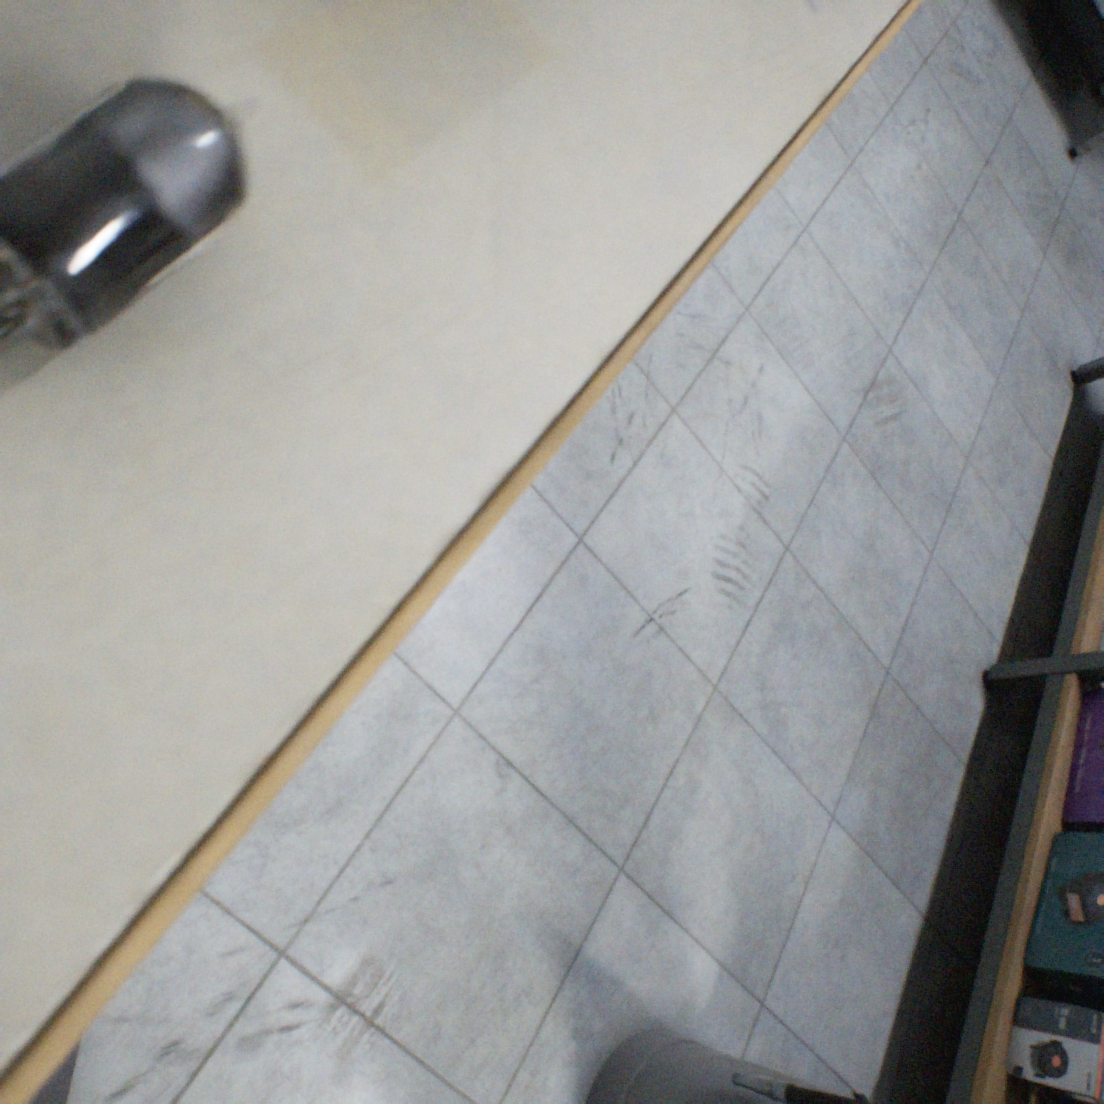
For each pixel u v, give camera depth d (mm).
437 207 134
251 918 797
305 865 836
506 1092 902
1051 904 1231
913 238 1854
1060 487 2001
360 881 863
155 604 97
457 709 968
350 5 133
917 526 1607
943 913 1394
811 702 1322
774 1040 1129
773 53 203
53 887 86
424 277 129
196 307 108
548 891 984
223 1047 761
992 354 1950
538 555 1082
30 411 94
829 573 1420
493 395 132
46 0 106
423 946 885
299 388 114
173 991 748
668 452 1262
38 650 90
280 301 115
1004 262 2101
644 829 1083
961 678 1579
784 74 204
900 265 1794
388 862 884
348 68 130
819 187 1676
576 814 1029
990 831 1523
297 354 114
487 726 986
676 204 169
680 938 1077
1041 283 2204
